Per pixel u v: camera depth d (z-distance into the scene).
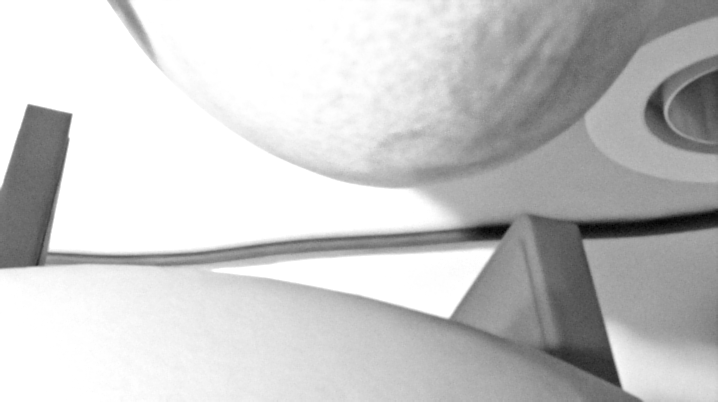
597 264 0.285
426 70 0.114
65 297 0.056
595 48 0.117
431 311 0.328
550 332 0.074
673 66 0.190
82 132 0.283
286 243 0.307
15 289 0.058
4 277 0.060
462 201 0.273
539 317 0.077
